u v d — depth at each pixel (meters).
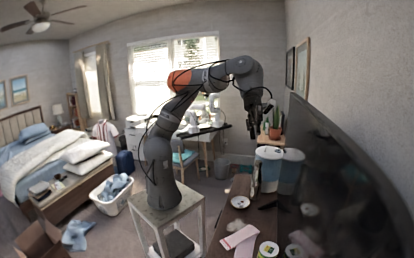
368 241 0.104
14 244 1.001
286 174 0.714
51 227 1.148
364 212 0.131
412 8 0.078
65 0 1.579
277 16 2.227
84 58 3.625
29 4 0.867
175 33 2.789
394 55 0.227
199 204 1.178
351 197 0.170
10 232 1.135
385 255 0.065
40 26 1.333
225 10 2.432
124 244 1.543
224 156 3.179
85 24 2.853
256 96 0.703
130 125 3.139
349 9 0.406
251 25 2.393
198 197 1.194
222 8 2.434
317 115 0.372
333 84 0.662
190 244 1.345
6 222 1.247
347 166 0.197
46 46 3.037
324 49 0.751
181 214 1.062
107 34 3.206
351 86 0.489
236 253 0.664
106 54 3.389
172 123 0.995
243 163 3.103
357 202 0.152
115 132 3.382
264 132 2.299
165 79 3.121
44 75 3.172
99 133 3.297
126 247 1.510
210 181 2.670
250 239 0.729
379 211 0.104
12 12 1.015
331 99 0.689
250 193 0.984
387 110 0.285
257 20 2.340
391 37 0.219
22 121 2.698
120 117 3.714
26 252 0.829
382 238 0.083
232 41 2.560
